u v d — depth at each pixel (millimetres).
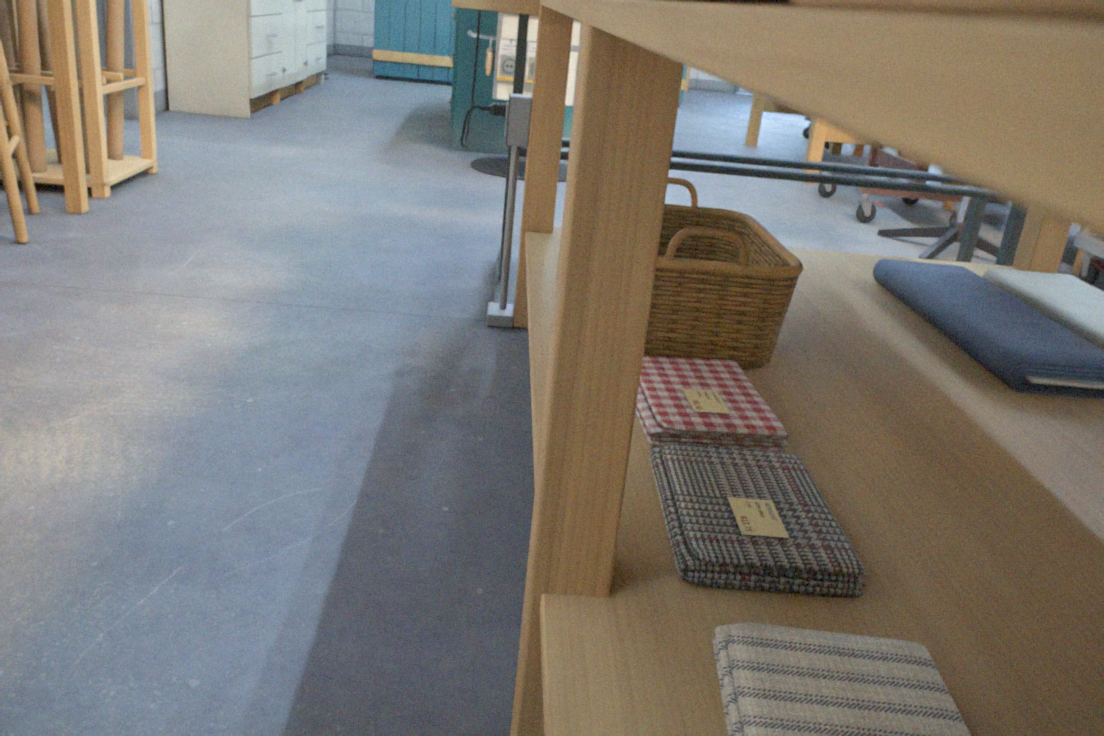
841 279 1926
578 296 715
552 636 760
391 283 2358
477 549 1274
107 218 2676
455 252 2692
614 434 759
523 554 1273
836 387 1347
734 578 839
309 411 1625
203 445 1474
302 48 5687
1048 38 91
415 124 5061
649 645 762
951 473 1117
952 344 1589
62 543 1196
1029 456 1185
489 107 1986
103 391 1621
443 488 1420
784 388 1324
